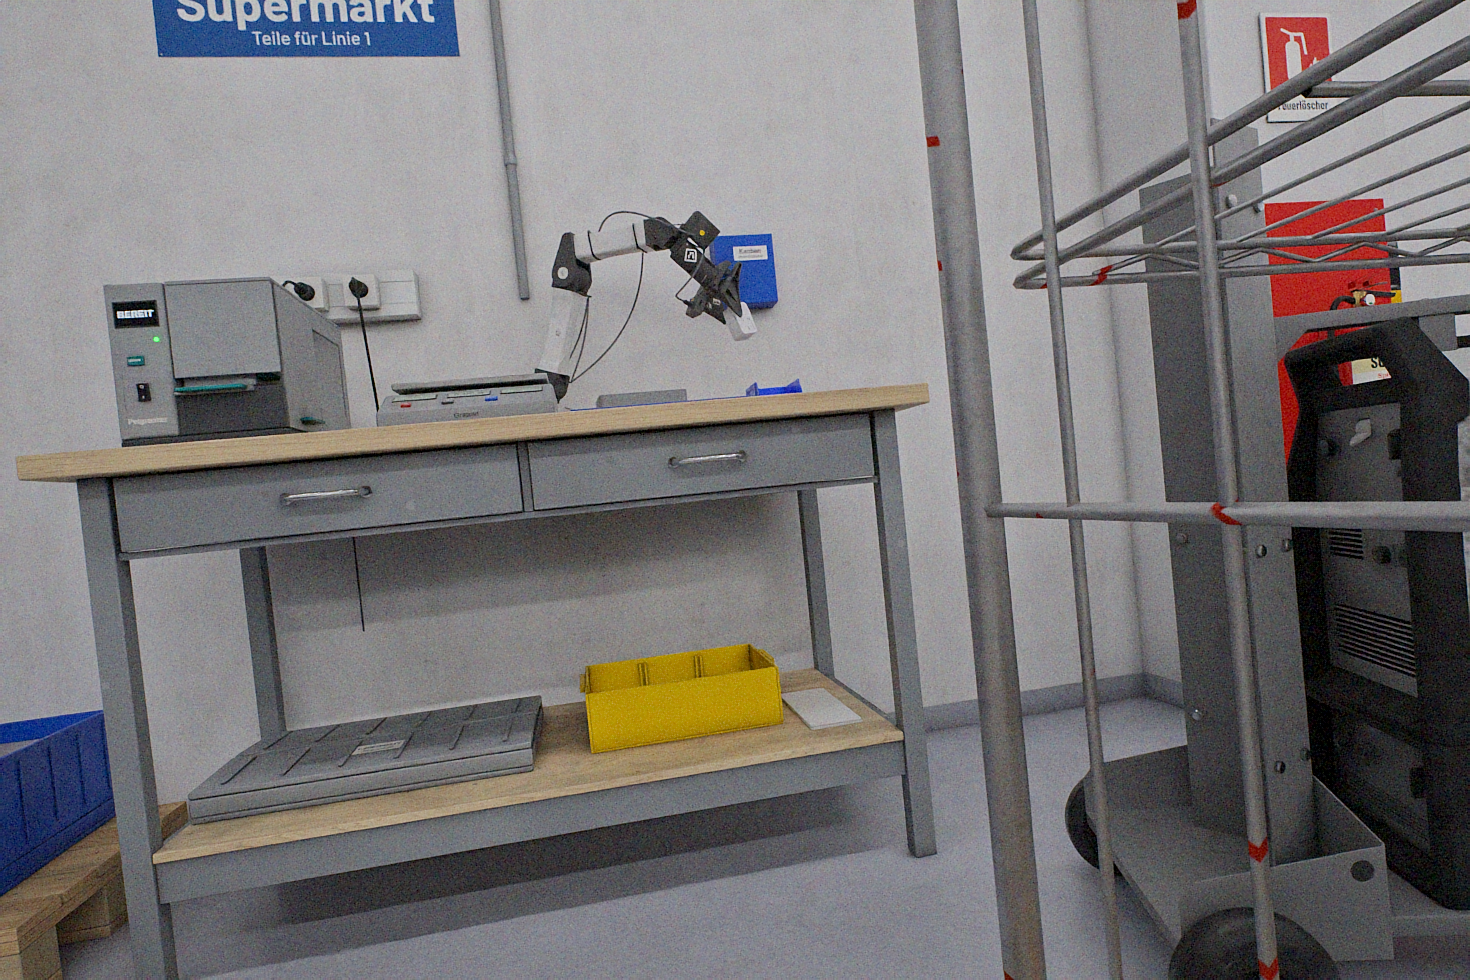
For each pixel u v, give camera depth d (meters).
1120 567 2.494
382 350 2.092
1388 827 1.196
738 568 2.270
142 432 1.447
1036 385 2.438
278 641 2.049
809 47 2.302
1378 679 1.197
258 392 1.483
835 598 2.324
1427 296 2.702
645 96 2.216
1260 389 1.097
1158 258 0.454
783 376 2.292
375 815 1.434
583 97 2.185
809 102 2.303
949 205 0.441
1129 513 0.326
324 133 2.064
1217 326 0.276
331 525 1.401
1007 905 0.452
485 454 1.449
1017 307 2.426
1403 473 1.040
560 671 2.180
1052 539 2.450
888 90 2.347
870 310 2.339
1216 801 1.320
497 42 2.118
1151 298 1.323
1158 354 1.322
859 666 2.338
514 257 2.153
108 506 1.339
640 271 2.216
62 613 1.958
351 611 2.081
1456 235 0.490
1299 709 1.122
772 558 2.288
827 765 1.583
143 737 1.368
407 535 2.106
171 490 1.354
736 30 2.262
